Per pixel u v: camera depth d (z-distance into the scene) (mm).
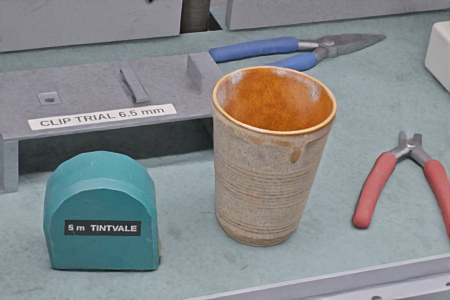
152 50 992
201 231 805
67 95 841
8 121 807
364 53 1024
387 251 808
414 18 1084
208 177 856
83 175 729
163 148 879
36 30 958
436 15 1093
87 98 840
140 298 745
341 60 1010
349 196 854
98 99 841
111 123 818
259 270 778
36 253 770
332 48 1005
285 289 703
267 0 1020
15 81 848
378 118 942
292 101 798
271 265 784
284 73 792
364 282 724
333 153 896
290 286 703
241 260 785
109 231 742
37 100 832
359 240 814
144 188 739
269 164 746
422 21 1081
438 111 959
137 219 739
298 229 817
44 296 738
